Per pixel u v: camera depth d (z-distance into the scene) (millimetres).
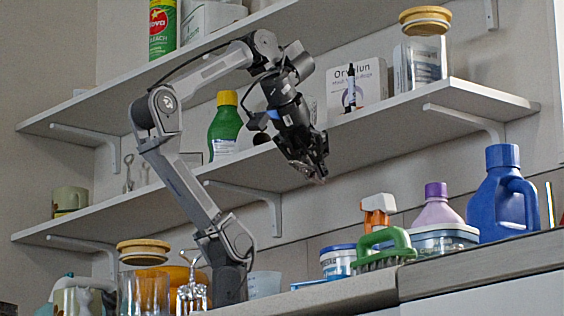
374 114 2768
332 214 3181
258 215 3380
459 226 2244
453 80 2621
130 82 3468
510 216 2397
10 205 3769
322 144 2742
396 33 3123
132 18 3952
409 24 2791
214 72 2630
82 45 4039
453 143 2934
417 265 2036
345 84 3091
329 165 3106
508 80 2849
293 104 2724
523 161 2782
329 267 2425
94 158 3977
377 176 3091
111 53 4004
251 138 3171
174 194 2553
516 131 2809
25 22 3931
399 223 3000
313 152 3008
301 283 2307
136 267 3729
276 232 3292
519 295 1886
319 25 3131
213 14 3362
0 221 3739
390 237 2171
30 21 3943
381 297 2129
